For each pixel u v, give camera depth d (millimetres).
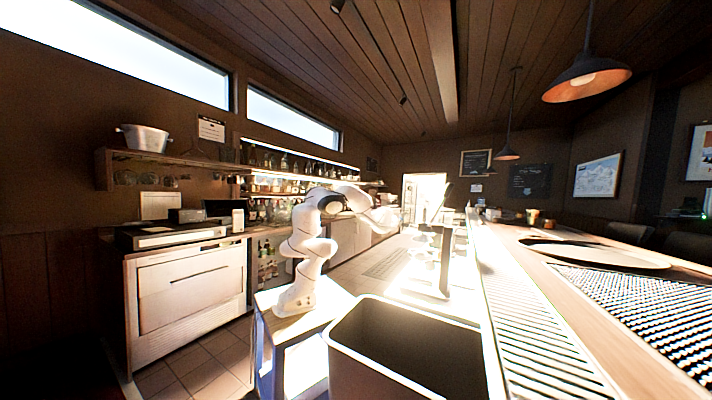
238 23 1463
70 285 1129
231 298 1396
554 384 201
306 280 822
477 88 2244
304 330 684
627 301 358
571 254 665
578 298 374
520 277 474
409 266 1138
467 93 2358
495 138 3773
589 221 2622
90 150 1152
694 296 382
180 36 1459
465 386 613
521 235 978
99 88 1162
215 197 1752
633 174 2001
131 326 972
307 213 709
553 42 1558
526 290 407
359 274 2333
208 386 951
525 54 1696
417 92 2367
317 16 1387
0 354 969
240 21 1445
